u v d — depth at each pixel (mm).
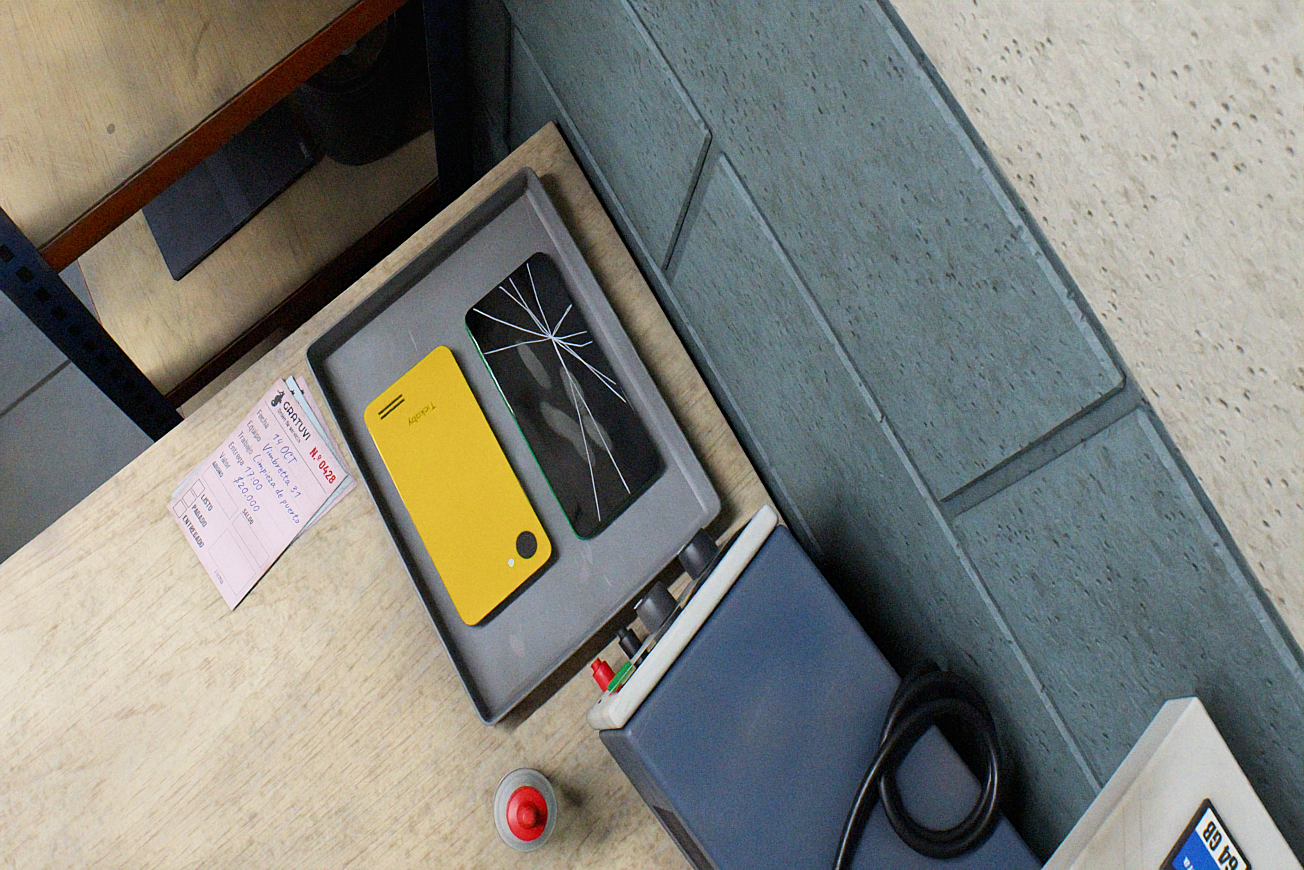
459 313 801
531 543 728
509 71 946
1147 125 305
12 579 735
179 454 770
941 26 385
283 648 718
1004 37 355
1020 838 516
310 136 1209
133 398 1048
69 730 697
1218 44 268
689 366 784
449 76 1037
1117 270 341
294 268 1153
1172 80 289
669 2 593
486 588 718
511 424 770
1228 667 350
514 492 741
